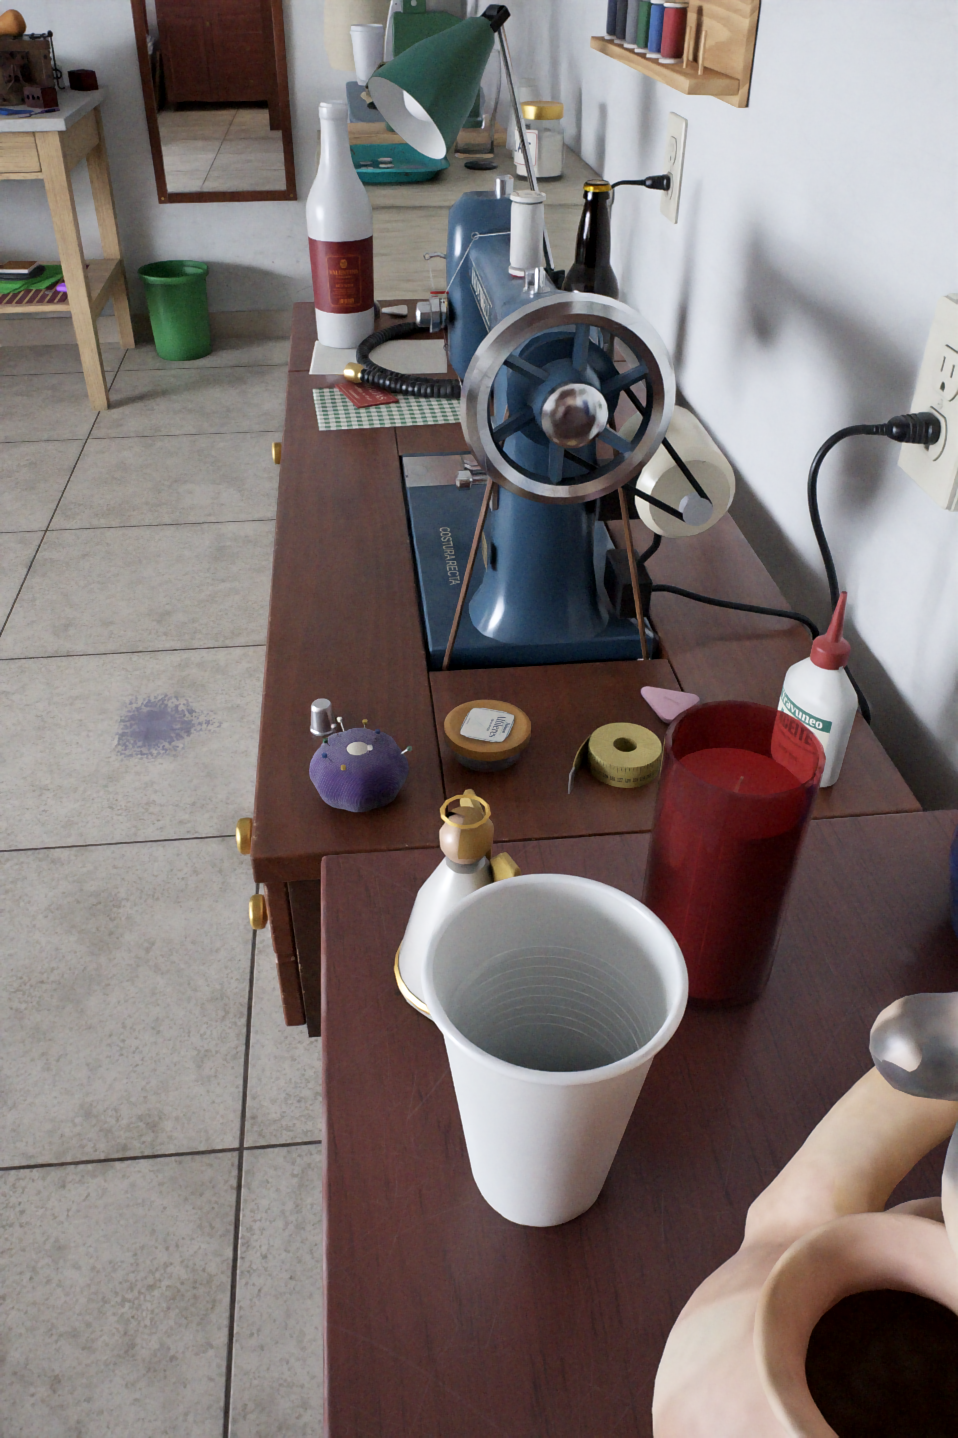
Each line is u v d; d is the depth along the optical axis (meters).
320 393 1.279
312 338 1.444
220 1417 1.085
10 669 2.154
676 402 1.345
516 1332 0.353
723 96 1.074
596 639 0.850
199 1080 1.405
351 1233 0.379
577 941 0.375
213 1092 1.391
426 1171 0.399
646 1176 0.398
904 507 0.796
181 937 1.601
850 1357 0.296
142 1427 1.076
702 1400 0.247
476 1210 0.387
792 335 0.977
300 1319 1.165
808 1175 0.286
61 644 2.228
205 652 2.209
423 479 1.081
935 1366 0.286
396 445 1.160
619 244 1.572
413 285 1.638
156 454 2.999
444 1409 0.334
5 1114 1.360
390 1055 0.439
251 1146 1.331
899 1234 0.248
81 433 3.117
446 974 0.353
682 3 1.104
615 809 0.696
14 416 3.221
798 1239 0.252
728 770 0.436
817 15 0.878
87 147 3.164
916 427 0.669
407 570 0.941
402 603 0.897
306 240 3.659
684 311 1.289
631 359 1.548
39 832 1.777
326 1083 0.429
